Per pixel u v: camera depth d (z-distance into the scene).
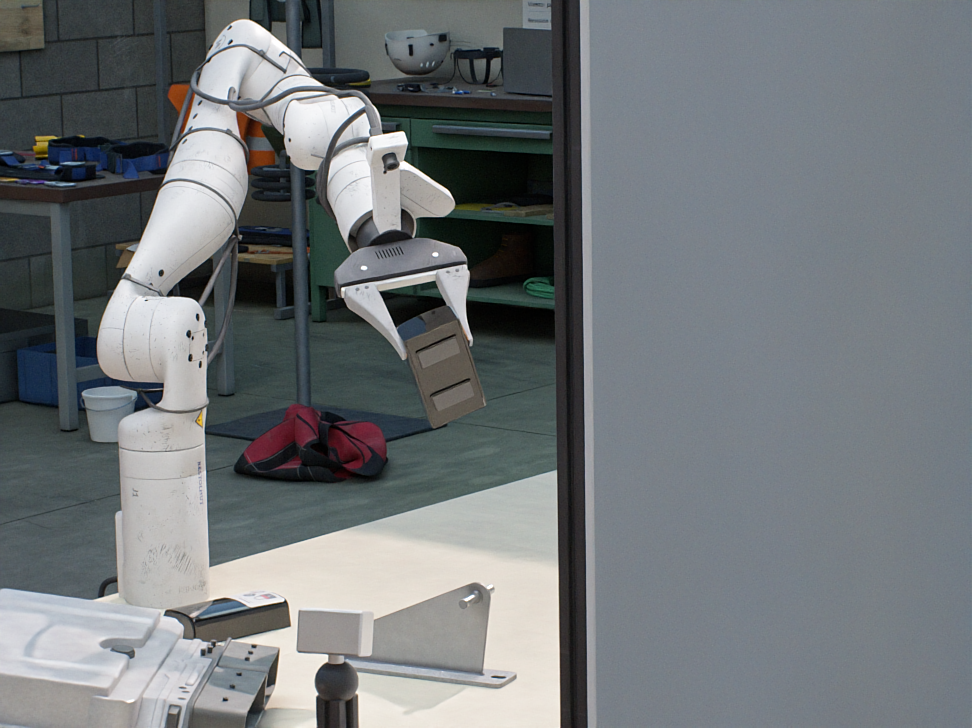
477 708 2.605
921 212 1.773
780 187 1.645
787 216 1.654
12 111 10.382
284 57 3.219
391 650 2.733
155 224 3.038
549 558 3.171
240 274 11.222
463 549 3.220
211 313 10.367
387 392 8.718
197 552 2.990
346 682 1.723
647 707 1.592
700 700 1.633
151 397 8.542
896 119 1.739
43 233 10.564
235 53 3.183
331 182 2.880
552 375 8.964
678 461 1.591
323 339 9.739
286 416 7.573
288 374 9.065
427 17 10.435
